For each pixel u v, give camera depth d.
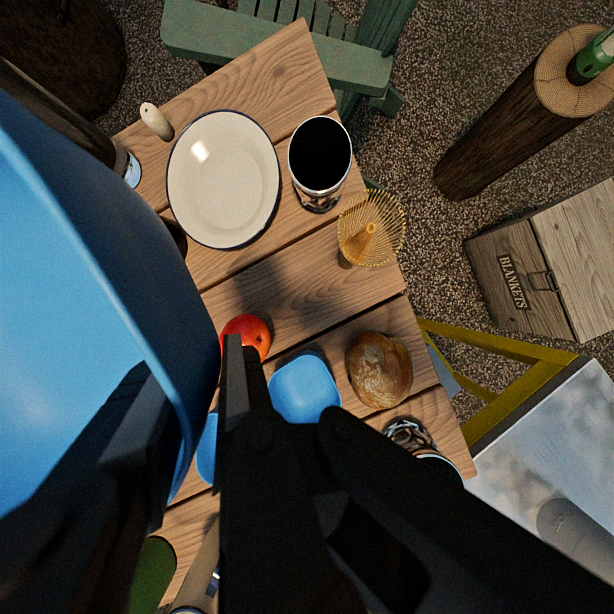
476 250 0.869
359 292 0.233
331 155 0.177
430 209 0.941
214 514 0.252
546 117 0.527
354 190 0.231
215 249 0.244
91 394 0.061
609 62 0.454
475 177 0.781
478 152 0.707
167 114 0.244
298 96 0.232
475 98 0.916
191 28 0.425
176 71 1.013
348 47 0.403
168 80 1.017
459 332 0.503
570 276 0.616
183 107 0.243
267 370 0.243
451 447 0.229
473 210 0.928
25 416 0.054
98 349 0.059
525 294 0.733
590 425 0.266
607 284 0.609
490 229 0.873
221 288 0.244
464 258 0.935
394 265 0.229
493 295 0.870
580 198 0.609
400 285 0.229
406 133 0.941
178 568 0.257
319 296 0.236
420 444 0.193
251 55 0.235
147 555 0.238
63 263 0.051
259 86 0.235
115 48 0.971
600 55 0.452
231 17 0.418
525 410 0.277
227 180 0.238
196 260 0.246
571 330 0.635
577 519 0.246
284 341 0.240
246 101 0.237
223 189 0.239
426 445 0.192
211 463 0.220
